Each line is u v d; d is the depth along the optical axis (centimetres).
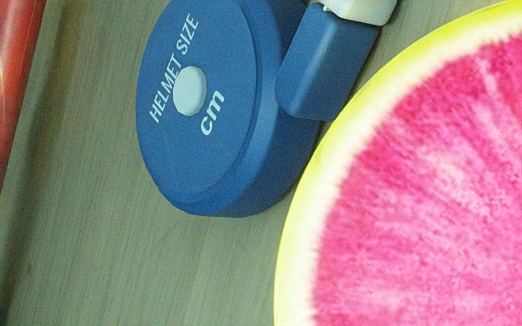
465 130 12.9
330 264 12.9
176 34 25.2
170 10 25.5
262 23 22.7
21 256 35.6
